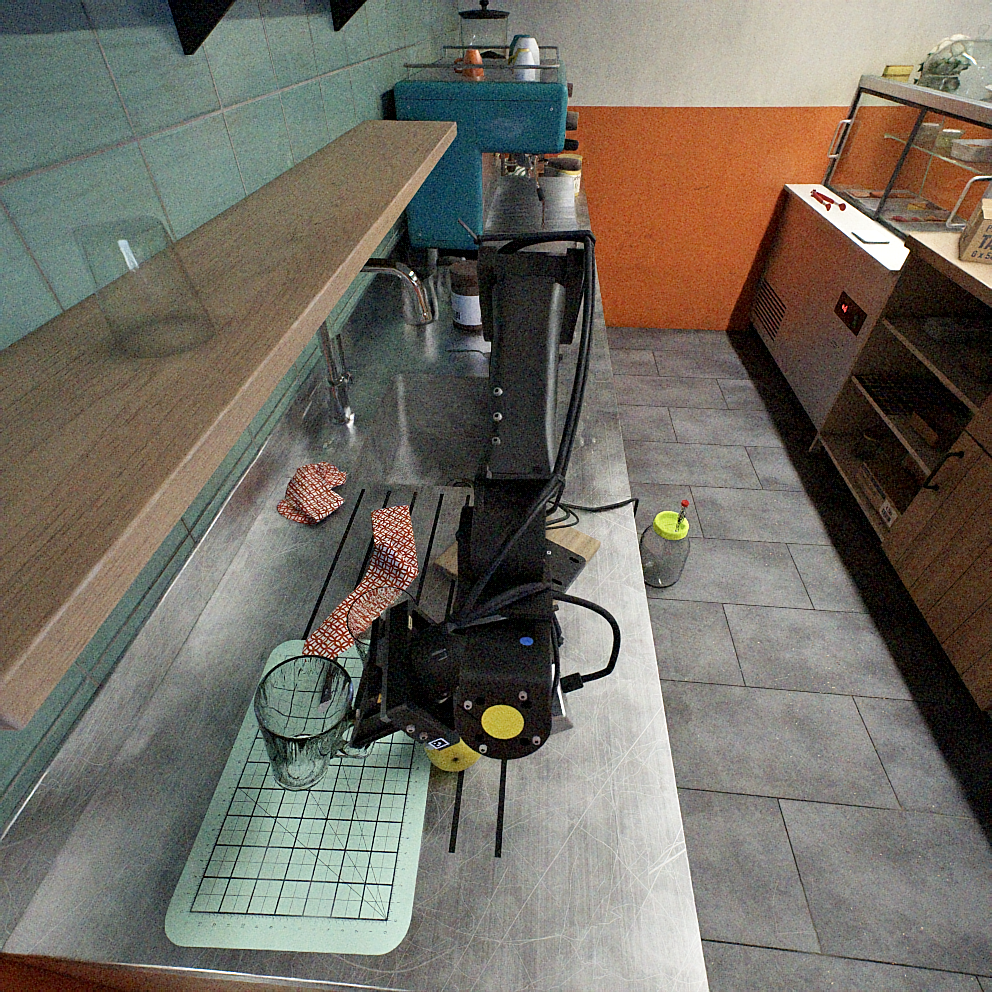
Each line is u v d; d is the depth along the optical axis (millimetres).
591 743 605
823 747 1484
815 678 1633
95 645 563
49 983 551
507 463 378
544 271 432
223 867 518
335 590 760
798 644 1718
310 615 730
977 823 1355
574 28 2471
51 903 502
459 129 1419
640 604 743
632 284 3206
